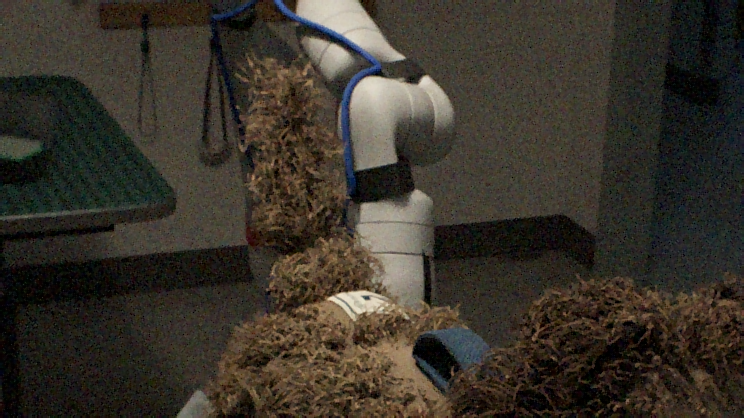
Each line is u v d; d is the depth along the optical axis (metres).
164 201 2.851
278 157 1.267
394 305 1.181
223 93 4.473
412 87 1.443
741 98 6.923
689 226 5.359
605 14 4.688
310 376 1.104
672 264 5.022
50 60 4.249
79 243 4.459
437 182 4.842
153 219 2.841
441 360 1.079
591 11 4.761
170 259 4.578
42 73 4.253
